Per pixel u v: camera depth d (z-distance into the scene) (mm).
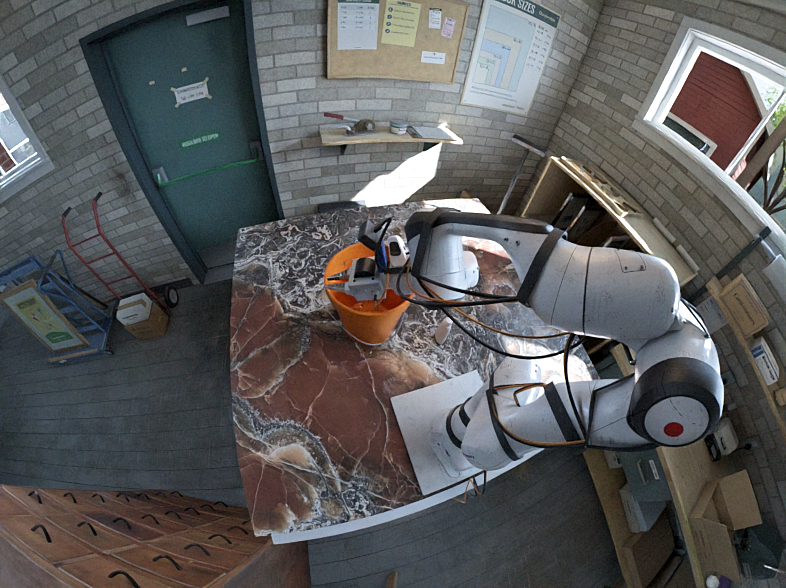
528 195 2225
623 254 209
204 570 321
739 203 539
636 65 792
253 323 878
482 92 1334
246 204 1715
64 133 567
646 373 178
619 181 1290
